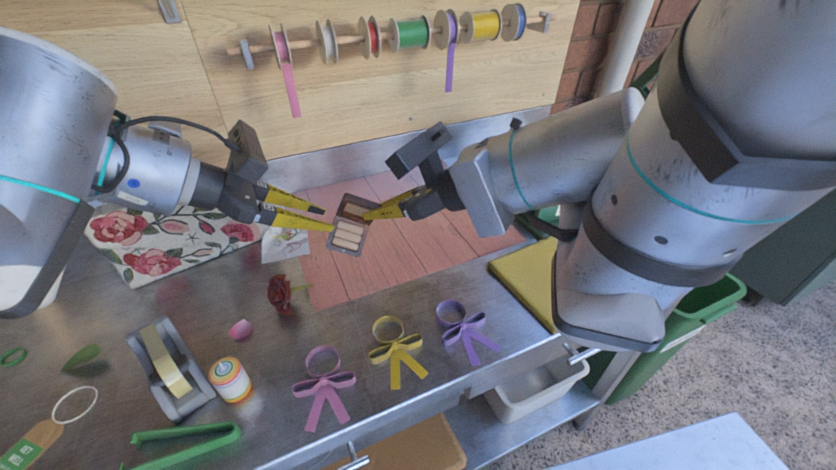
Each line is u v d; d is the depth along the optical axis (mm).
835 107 139
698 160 179
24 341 583
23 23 549
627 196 239
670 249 235
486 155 396
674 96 181
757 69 147
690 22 180
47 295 284
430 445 1052
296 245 753
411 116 911
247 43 615
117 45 607
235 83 710
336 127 848
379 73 814
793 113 147
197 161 449
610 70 1044
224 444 458
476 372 536
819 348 1557
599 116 327
